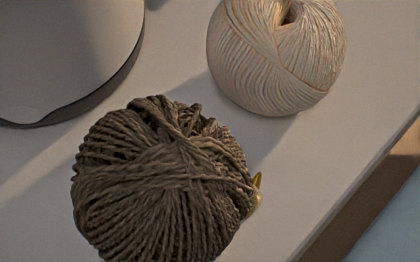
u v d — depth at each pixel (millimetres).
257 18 389
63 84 401
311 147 430
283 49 387
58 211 416
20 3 330
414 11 473
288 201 415
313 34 389
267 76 391
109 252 348
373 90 447
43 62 376
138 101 363
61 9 348
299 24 390
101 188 340
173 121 342
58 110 422
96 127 355
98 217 338
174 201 326
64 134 439
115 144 347
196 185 329
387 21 470
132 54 438
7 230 411
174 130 334
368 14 473
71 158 431
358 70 454
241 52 390
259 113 423
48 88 399
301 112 441
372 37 465
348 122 437
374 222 407
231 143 366
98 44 393
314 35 389
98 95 432
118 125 345
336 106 443
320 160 426
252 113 442
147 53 464
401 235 385
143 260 343
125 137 341
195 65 459
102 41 394
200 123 359
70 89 409
